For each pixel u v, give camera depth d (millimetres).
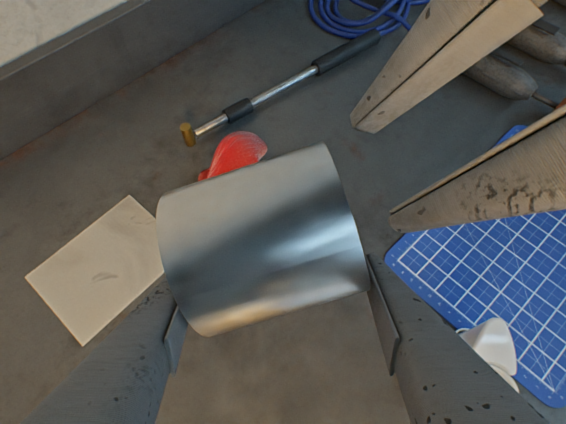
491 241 472
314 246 97
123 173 532
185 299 101
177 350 102
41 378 414
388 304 106
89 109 587
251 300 102
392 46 637
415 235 478
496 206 70
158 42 597
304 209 97
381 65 617
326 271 99
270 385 406
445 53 79
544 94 582
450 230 480
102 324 437
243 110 557
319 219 96
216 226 100
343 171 527
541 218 485
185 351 423
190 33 628
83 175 532
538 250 466
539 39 589
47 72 511
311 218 96
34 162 543
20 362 422
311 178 99
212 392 404
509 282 449
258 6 690
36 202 513
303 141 551
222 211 101
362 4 656
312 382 406
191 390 405
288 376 409
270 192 100
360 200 505
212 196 105
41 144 558
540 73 601
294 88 599
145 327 97
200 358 419
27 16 492
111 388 80
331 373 410
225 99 591
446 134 552
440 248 469
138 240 483
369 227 487
